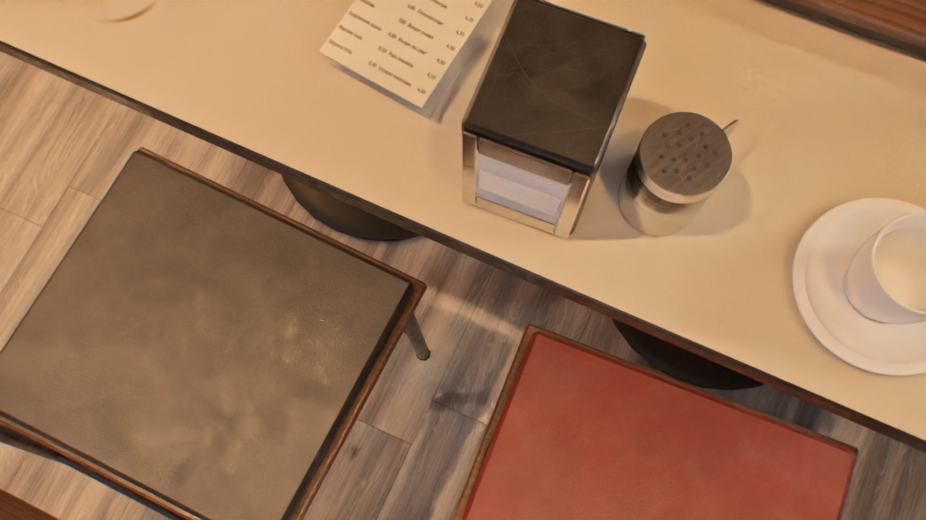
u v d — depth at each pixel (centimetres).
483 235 74.4
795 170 76.1
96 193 154.1
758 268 73.8
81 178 154.9
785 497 95.4
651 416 97.6
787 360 71.7
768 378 71.8
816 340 72.2
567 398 98.0
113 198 103.9
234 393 97.9
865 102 77.9
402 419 144.1
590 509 94.9
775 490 95.6
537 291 150.1
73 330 99.7
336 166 75.9
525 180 65.0
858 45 79.4
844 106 77.8
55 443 96.9
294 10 79.9
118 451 96.2
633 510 94.9
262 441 96.5
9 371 98.4
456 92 77.9
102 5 79.8
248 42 79.0
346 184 75.5
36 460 142.0
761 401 145.4
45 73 160.1
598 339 147.9
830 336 70.2
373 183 75.6
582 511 94.8
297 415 97.3
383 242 152.2
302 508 97.2
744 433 97.2
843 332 71.3
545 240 74.3
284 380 98.3
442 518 140.0
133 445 96.3
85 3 79.9
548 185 64.2
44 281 149.9
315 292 101.1
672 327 72.4
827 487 95.8
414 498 140.8
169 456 96.1
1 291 149.3
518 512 94.7
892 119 77.5
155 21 79.5
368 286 101.3
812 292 71.9
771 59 78.9
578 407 97.8
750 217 75.0
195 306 100.5
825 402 71.2
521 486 95.5
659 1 80.4
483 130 60.8
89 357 98.9
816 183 75.8
